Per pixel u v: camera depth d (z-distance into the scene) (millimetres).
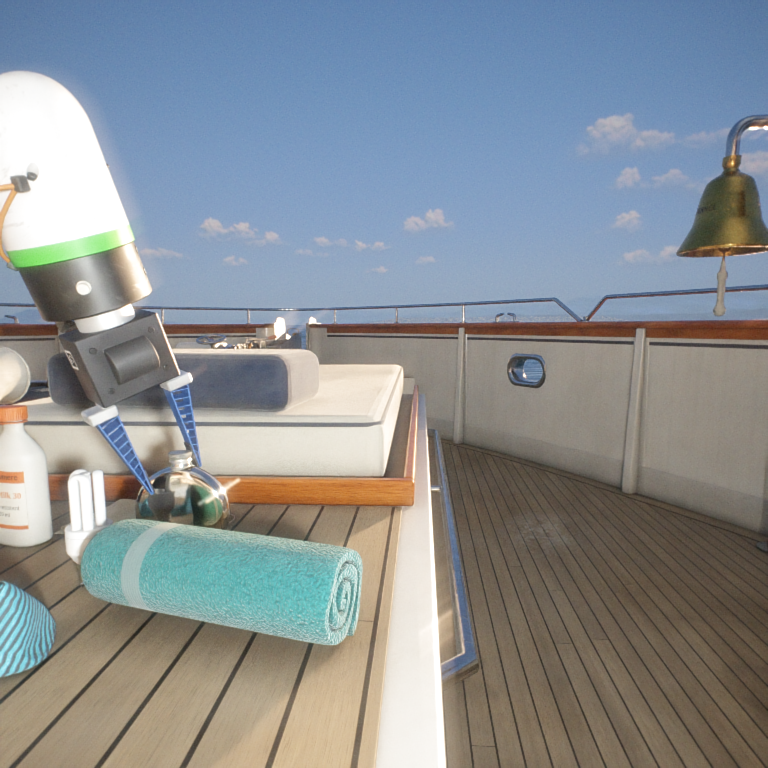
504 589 1731
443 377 3954
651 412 2610
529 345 3290
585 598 1674
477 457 3443
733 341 2246
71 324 573
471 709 1196
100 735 348
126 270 487
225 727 354
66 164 434
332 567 412
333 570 410
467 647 582
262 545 445
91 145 455
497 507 2503
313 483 794
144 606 460
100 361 507
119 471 869
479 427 3708
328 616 403
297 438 845
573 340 3003
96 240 460
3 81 407
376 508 769
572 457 3060
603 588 1737
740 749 1089
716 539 2131
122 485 813
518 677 1303
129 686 394
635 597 1681
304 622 402
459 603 674
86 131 451
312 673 407
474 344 3687
